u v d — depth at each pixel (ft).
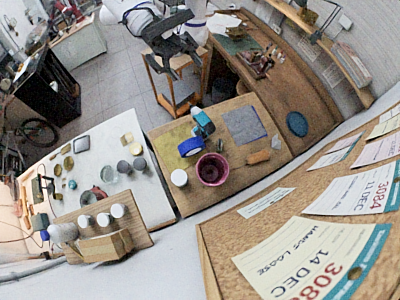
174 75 1.163
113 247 0.952
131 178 2.523
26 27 3.546
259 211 0.858
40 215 1.945
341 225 0.256
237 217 0.989
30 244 1.857
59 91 4.698
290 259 0.285
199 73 6.087
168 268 0.659
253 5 3.558
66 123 5.869
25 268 0.781
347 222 0.249
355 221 0.223
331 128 2.753
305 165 1.335
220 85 6.062
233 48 3.498
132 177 2.528
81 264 1.098
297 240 0.346
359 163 0.454
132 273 0.695
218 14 4.040
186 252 0.826
